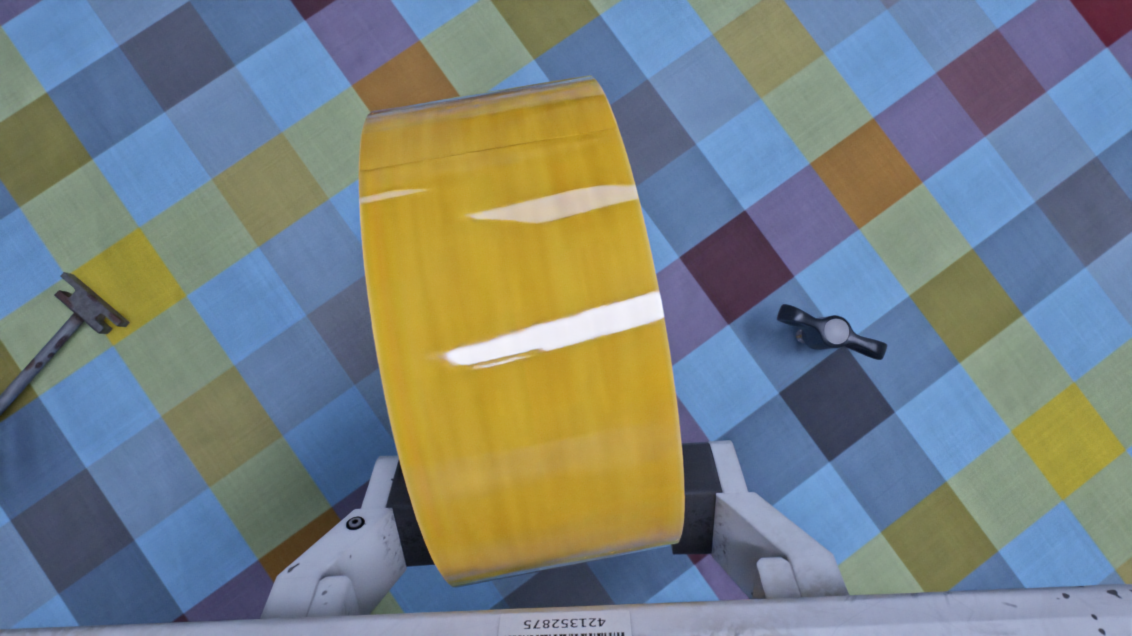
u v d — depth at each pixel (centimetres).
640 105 39.1
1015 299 38.8
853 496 37.7
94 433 36.7
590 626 10.9
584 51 39.3
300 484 36.8
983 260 39.0
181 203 37.9
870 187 39.1
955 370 38.4
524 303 11.3
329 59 38.8
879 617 10.8
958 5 40.2
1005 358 38.5
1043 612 10.7
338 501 36.8
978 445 38.1
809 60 39.6
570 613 11.1
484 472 11.7
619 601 36.8
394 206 11.8
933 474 37.9
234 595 36.3
